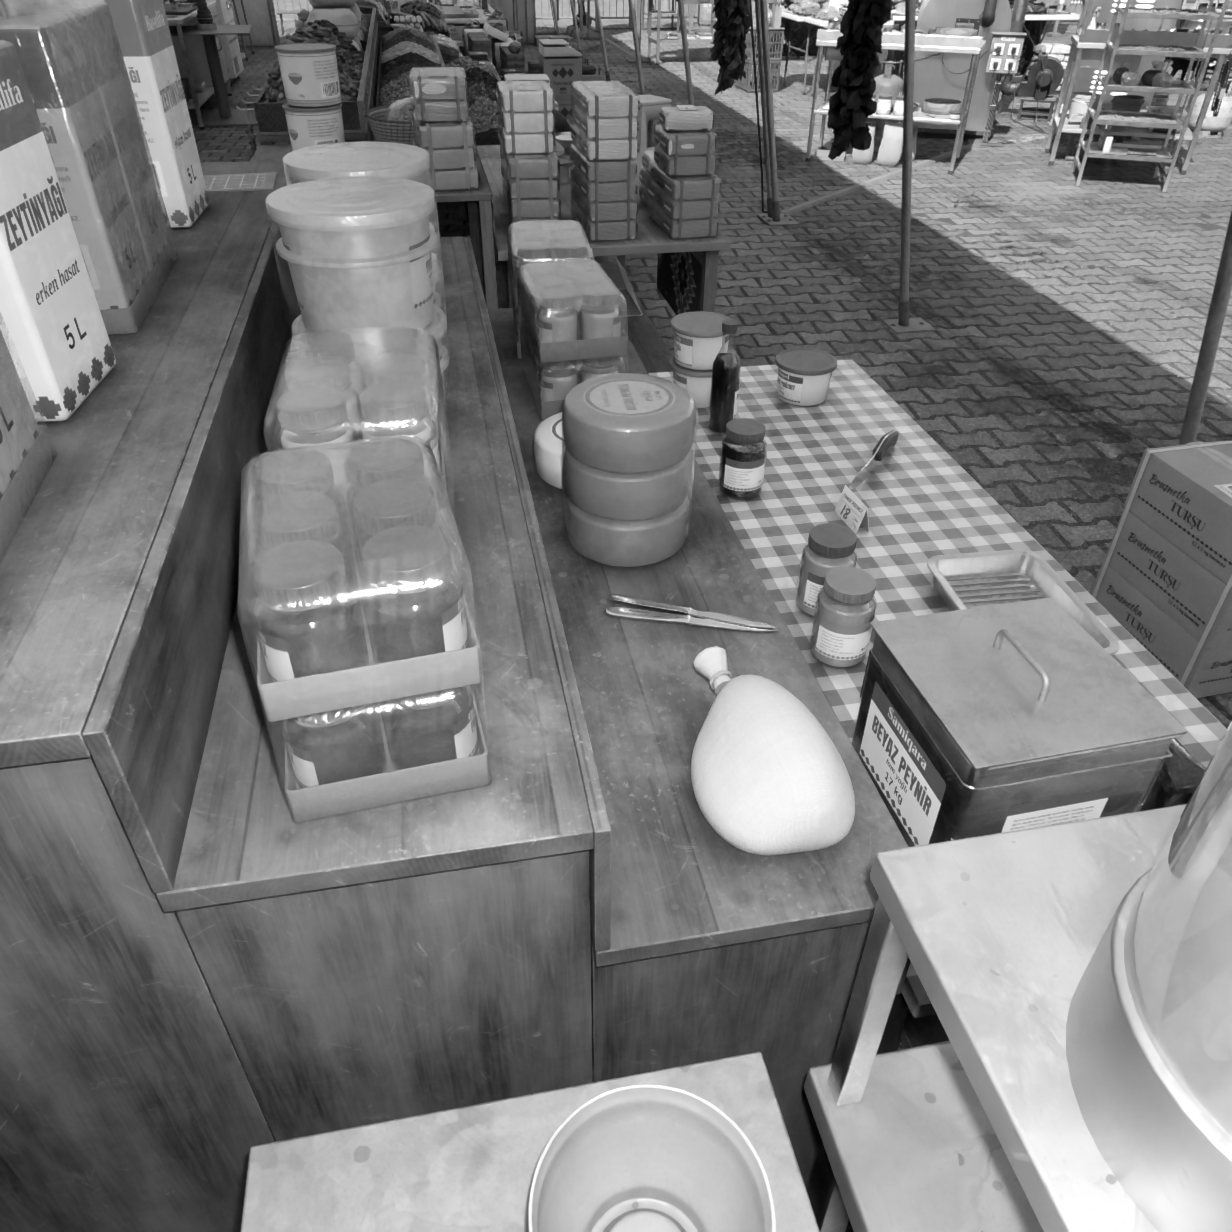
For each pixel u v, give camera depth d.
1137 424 3.813
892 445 2.008
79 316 0.957
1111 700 1.007
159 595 0.719
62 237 0.929
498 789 0.762
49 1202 0.926
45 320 0.890
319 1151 0.748
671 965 0.889
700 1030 0.969
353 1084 0.906
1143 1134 0.487
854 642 1.380
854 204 6.616
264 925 0.747
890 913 0.674
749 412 2.132
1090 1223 0.496
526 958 0.839
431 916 0.780
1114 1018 0.508
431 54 5.836
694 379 2.102
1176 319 4.803
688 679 1.118
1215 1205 0.456
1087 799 1.006
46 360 0.891
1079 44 7.171
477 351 1.510
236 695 0.850
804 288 5.134
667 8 15.488
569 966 0.859
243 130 8.544
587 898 0.805
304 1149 0.749
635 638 1.179
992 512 1.788
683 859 0.906
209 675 0.832
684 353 2.083
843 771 0.911
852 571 1.383
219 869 0.697
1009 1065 0.564
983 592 1.572
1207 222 6.319
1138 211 6.527
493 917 0.796
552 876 0.779
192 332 1.127
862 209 6.511
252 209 1.582
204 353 1.075
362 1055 0.880
